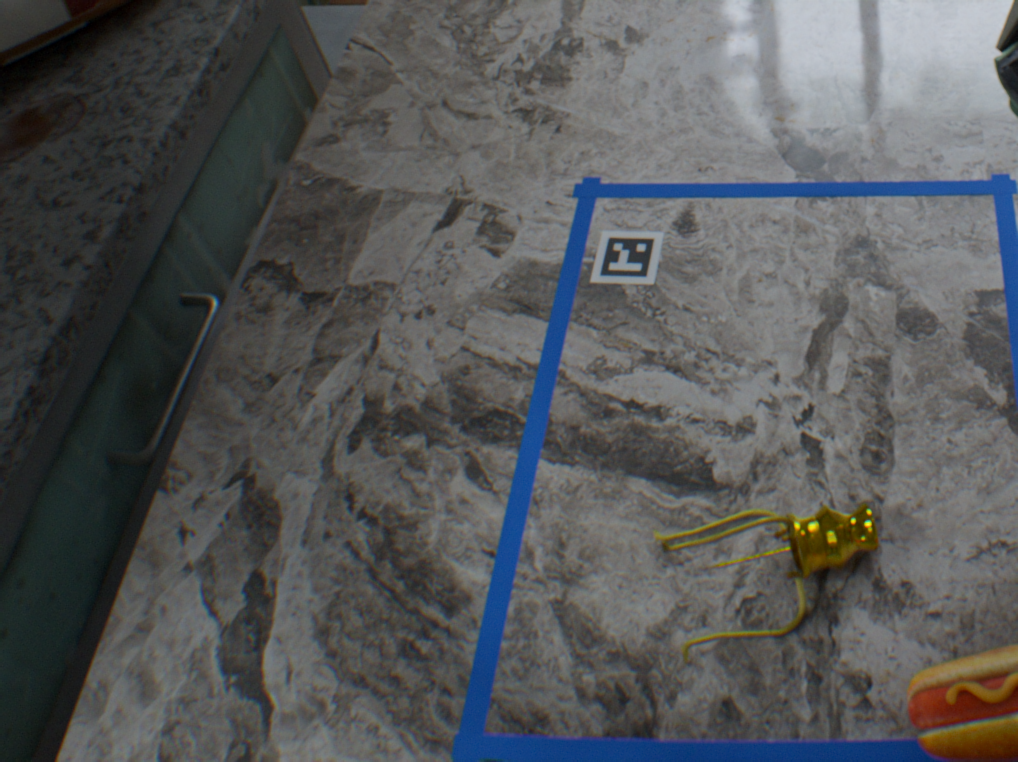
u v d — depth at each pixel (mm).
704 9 1013
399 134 912
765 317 773
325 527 662
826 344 756
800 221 834
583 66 965
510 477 688
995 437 700
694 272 803
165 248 828
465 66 970
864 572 638
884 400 723
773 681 593
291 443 706
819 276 797
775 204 847
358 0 2230
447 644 609
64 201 762
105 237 739
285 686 587
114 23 909
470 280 803
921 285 788
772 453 698
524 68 965
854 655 602
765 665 599
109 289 760
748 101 927
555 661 602
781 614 621
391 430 713
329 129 919
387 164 888
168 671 590
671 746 567
